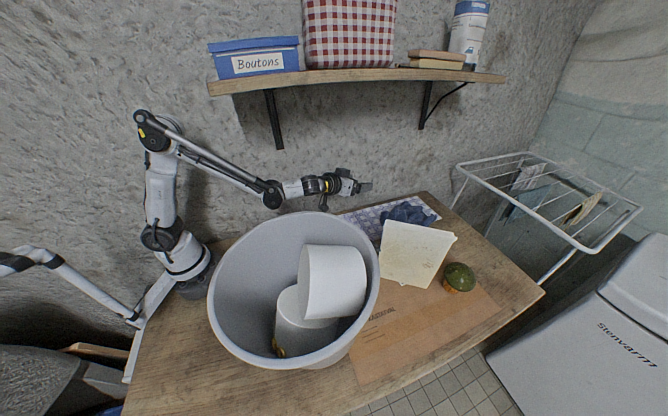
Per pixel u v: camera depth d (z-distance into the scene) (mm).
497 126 813
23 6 236
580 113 727
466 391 835
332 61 347
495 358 839
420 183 866
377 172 742
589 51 623
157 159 342
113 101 349
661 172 536
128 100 362
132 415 285
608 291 399
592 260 796
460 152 836
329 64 351
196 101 421
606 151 666
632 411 386
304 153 601
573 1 530
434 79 384
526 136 937
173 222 411
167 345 403
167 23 310
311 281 277
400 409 809
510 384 758
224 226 663
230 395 336
